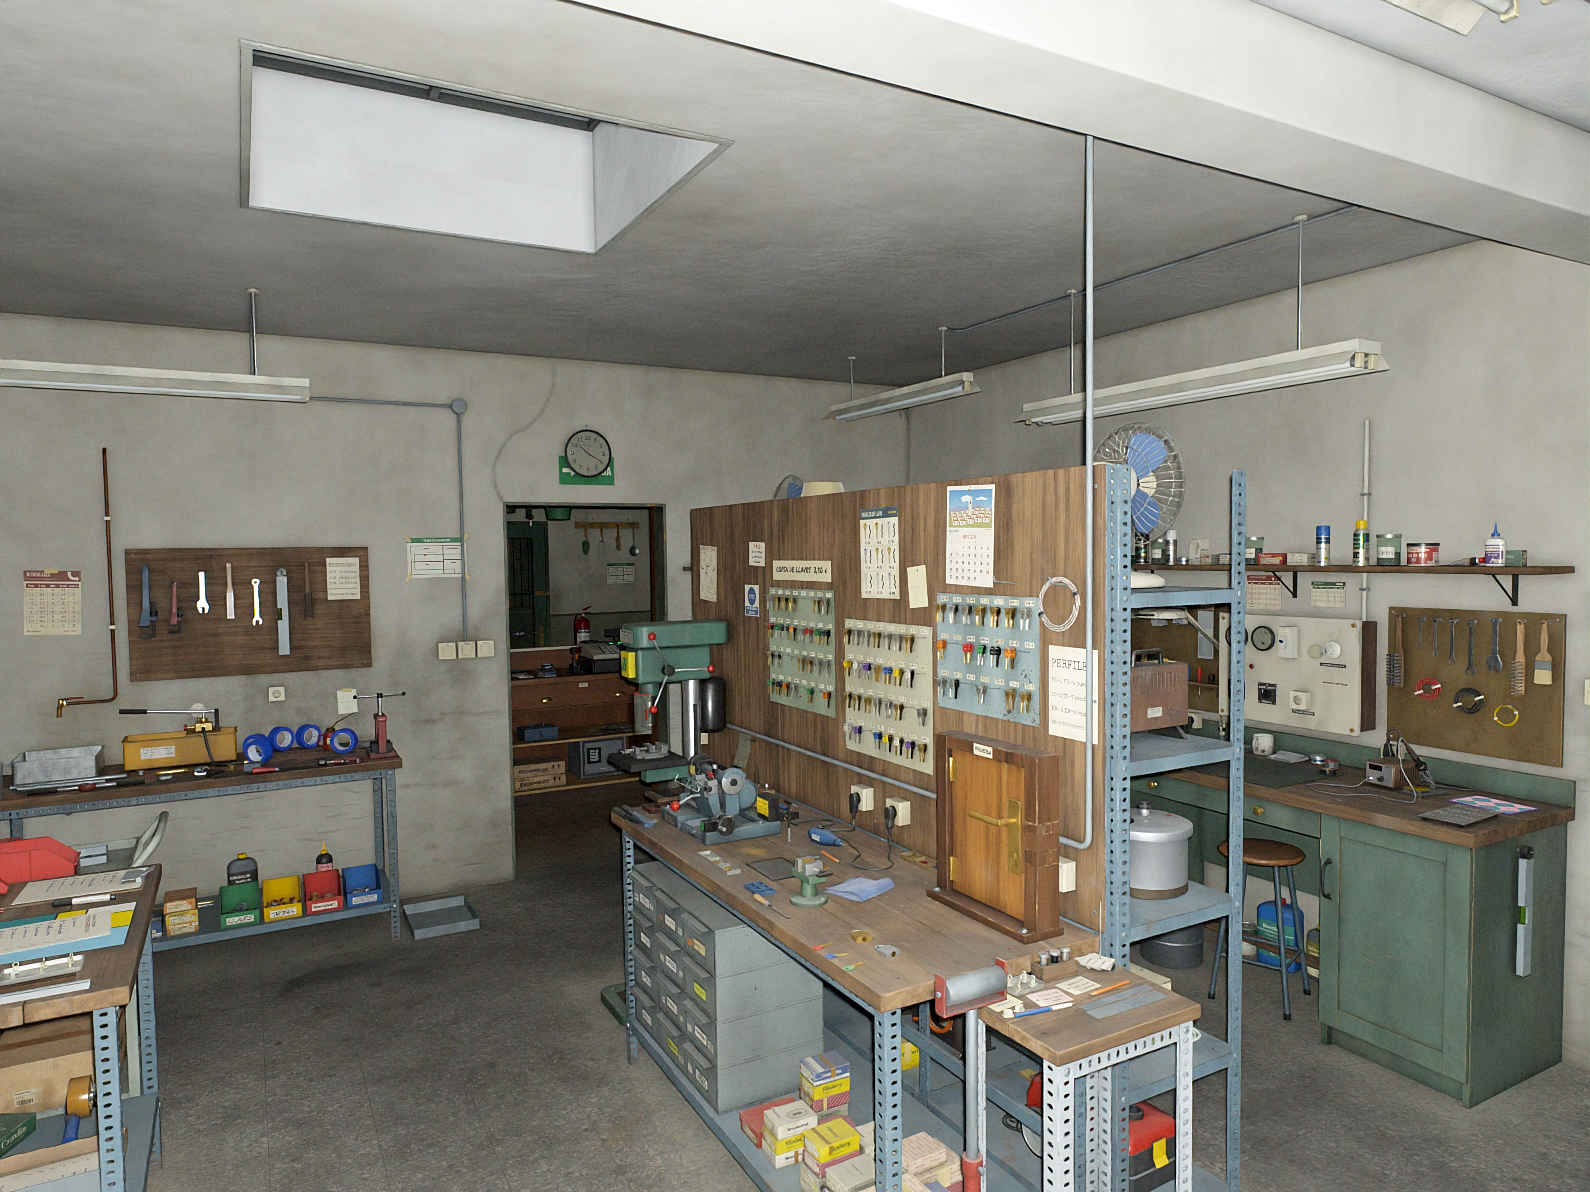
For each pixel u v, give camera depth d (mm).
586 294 4210
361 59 2195
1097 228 3426
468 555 5382
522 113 3461
